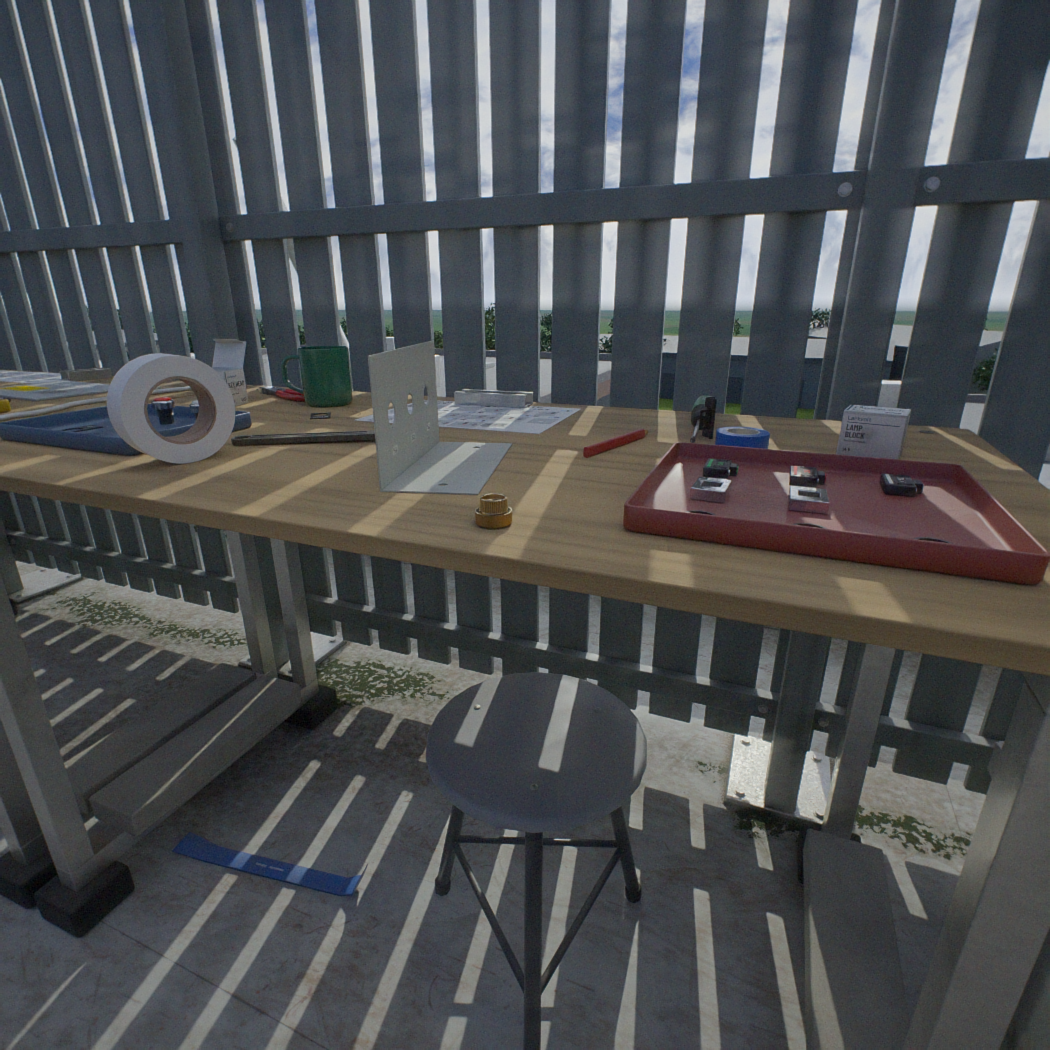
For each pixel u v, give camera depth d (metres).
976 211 0.875
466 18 1.048
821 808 1.216
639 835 1.178
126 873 1.047
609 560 0.425
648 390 1.135
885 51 0.857
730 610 0.379
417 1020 0.877
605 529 0.482
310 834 1.183
